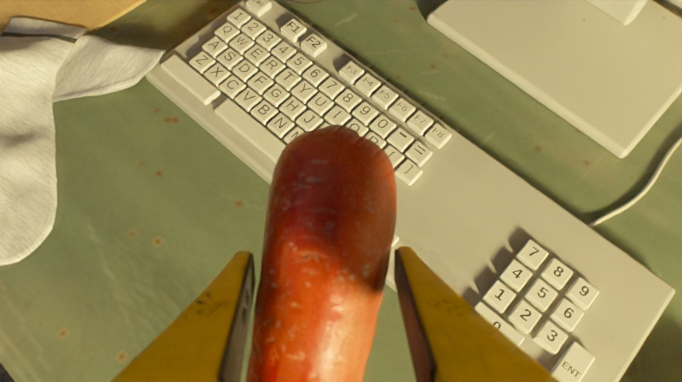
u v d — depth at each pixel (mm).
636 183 474
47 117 476
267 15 525
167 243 432
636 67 518
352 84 491
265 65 489
